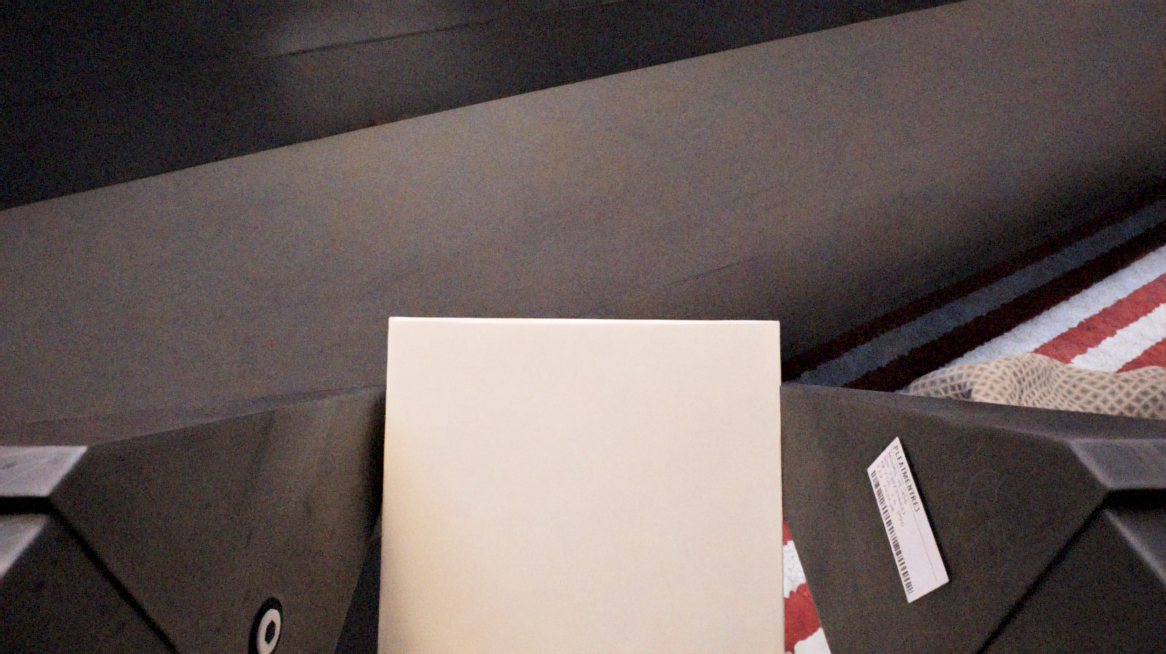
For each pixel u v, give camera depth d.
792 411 0.116
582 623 0.117
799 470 0.112
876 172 0.387
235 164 0.190
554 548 0.119
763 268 0.394
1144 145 0.621
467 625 0.116
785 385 0.125
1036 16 0.363
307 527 0.089
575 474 0.120
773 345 0.125
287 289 0.228
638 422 0.122
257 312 0.228
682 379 0.123
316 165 0.203
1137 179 0.687
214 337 0.226
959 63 0.354
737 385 0.124
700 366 0.124
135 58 0.140
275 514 0.080
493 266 0.274
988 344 0.442
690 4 0.222
